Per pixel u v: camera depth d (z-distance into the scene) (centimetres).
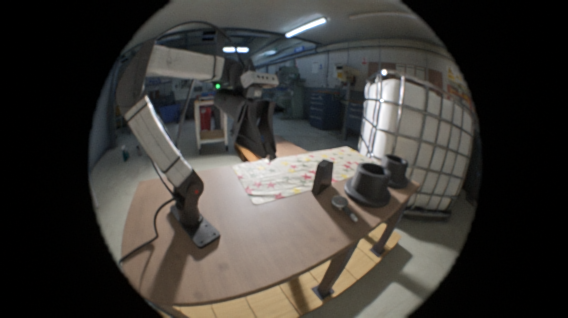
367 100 157.3
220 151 254.5
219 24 264.5
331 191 58.0
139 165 188.1
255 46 904.3
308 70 511.4
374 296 61.3
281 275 28.1
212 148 265.8
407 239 98.8
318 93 438.0
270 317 48.6
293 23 286.8
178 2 101.7
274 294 60.9
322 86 461.2
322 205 50.5
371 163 57.8
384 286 66.1
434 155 93.6
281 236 38.4
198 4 144.5
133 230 29.3
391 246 84.7
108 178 137.2
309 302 56.8
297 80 474.3
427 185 103.2
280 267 30.0
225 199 50.3
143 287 15.0
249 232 38.8
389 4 105.9
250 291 24.1
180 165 30.8
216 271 27.0
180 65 24.1
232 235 37.2
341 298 64.7
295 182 62.7
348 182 60.2
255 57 927.2
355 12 183.7
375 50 281.0
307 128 436.8
